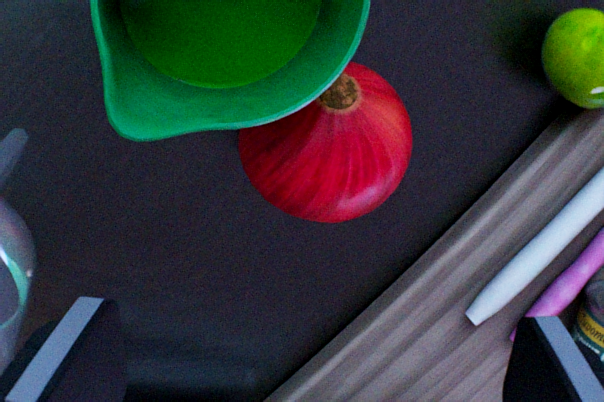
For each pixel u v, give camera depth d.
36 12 0.253
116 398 0.106
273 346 0.344
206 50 0.232
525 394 0.099
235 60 0.236
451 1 0.294
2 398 0.078
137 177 0.293
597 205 0.315
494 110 0.321
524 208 0.324
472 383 0.364
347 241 0.330
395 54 0.298
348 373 0.338
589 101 0.282
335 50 0.204
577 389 0.081
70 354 0.086
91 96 0.274
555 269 0.346
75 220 0.293
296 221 0.319
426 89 0.309
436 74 0.307
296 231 0.321
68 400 0.082
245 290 0.328
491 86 0.316
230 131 0.295
